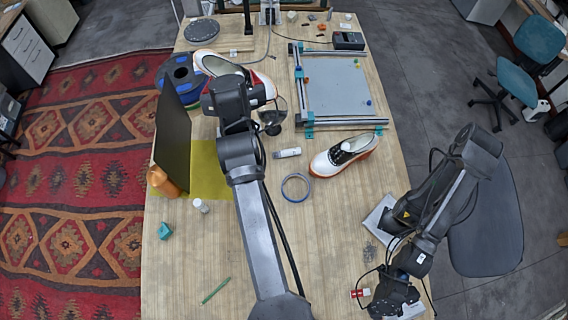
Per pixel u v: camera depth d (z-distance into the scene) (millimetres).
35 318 1056
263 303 281
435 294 1356
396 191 830
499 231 636
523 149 1861
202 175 812
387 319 466
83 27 2205
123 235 1383
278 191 807
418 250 442
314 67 1009
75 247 1309
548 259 1446
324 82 978
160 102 593
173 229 733
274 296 285
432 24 2470
